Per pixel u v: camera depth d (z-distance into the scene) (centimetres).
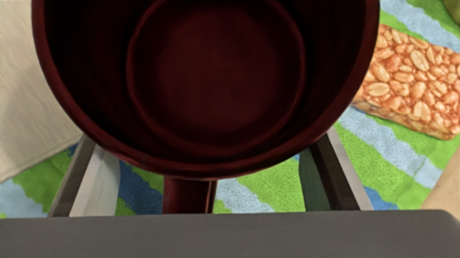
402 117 26.0
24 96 25.1
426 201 25.7
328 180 14.0
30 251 9.9
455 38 29.0
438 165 26.1
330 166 14.5
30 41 26.2
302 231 10.4
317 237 10.3
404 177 25.8
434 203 25.6
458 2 28.3
